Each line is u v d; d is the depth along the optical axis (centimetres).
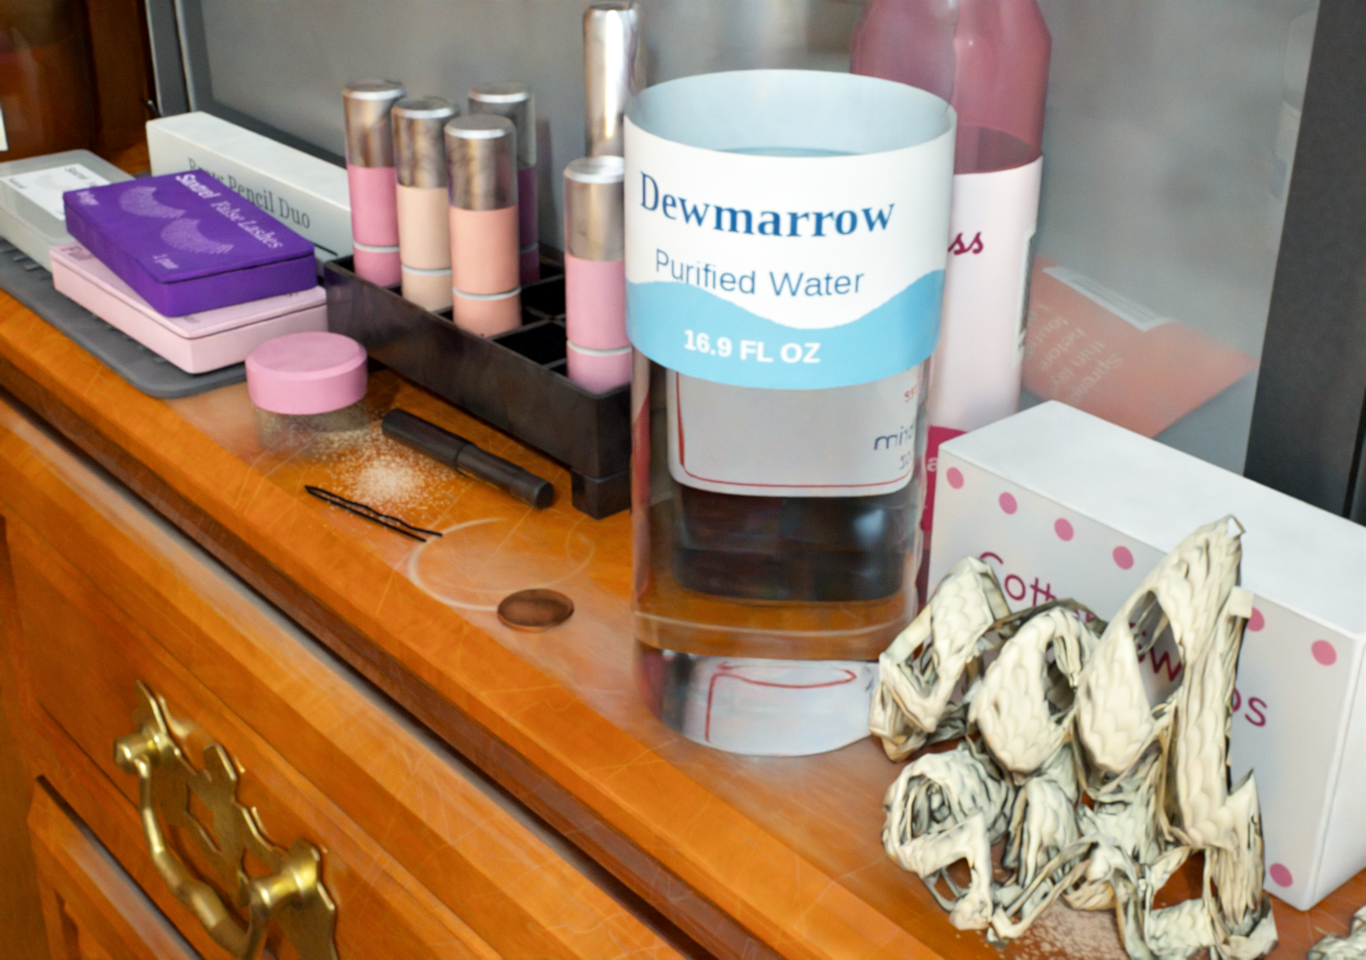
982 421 40.7
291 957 60.4
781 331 32.9
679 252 33.1
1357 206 56.0
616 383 46.8
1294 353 53.6
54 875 81.5
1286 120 58.0
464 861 47.9
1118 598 34.9
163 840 63.8
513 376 48.3
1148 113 76.1
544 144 65.4
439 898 49.8
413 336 51.7
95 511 64.5
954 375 40.0
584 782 38.5
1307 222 57.5
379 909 53.4
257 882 56.3
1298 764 32.5
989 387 40.4
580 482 47.3
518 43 64.6
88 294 58.6
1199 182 69.1
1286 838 33.2
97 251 59.0
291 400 49.3
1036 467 36.7
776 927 34.3
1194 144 73.9
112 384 55.7
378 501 48.2
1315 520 34.7
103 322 58.6
